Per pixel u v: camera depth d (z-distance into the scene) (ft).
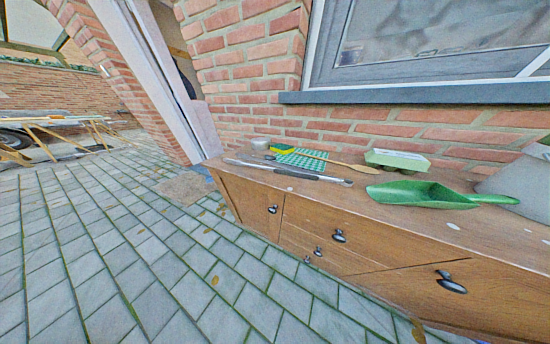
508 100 0.845
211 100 2.279
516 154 1.055
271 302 1.770
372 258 1.049
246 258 2.272
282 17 1.171
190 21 1.569
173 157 5.490
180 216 3.120
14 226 2.802
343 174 1.169
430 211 0.762
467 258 0.630
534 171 0.700
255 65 1.548
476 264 0.624
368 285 1.557
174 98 4.433
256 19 1.271
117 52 2.972
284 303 1.758
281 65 1.416
